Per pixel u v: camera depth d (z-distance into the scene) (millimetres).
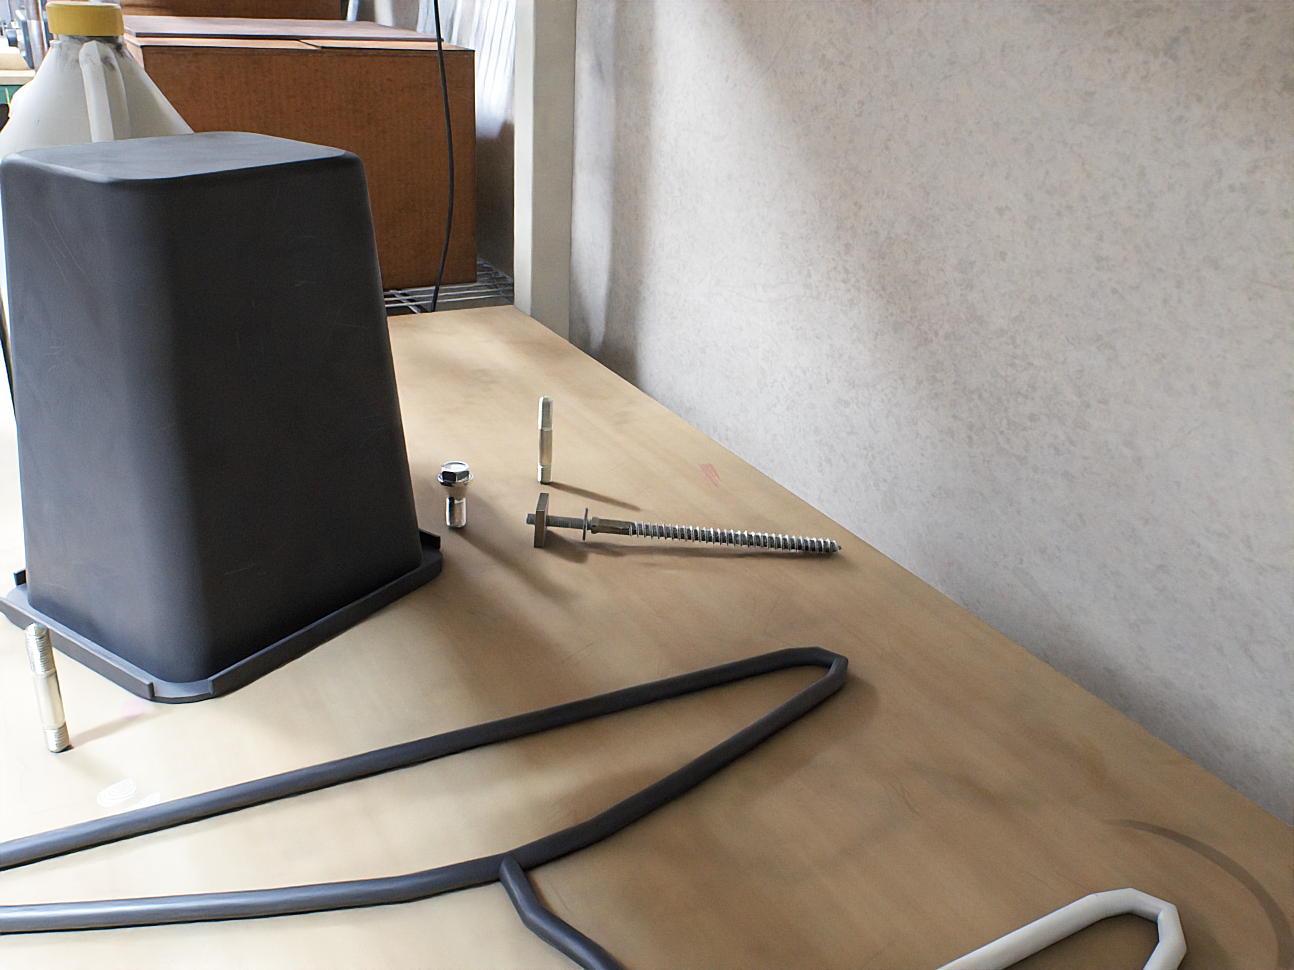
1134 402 654
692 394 1086
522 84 1108
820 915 451
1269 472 589
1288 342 569
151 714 545
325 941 427
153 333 508
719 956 430
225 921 433
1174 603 652
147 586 549
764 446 993
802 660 608
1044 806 518
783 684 596
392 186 1268
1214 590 628
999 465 753
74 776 502
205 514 545
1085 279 670
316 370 584
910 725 569
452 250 1331
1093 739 566
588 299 1249
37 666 497
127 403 520
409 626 628
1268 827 513
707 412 1067
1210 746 646
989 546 773
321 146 599
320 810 491
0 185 534
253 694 564
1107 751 558
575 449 866
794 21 866
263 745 528
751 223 957
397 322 1135
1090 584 703
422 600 653
